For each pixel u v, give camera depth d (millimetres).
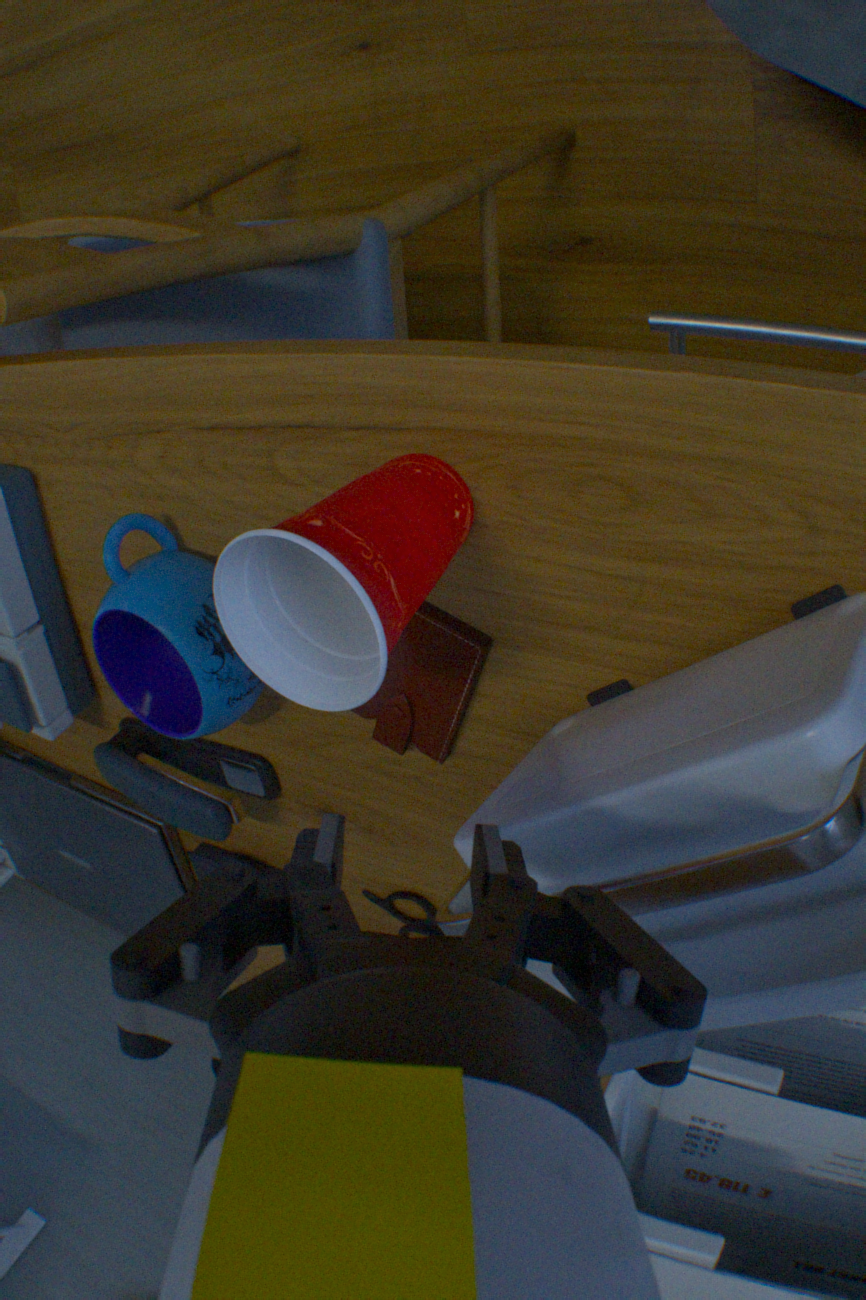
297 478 448
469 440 391
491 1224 93
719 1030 512
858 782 243
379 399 400
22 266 431
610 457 365
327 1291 80
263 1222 88
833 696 262
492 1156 105
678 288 1007
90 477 524
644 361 345
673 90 869
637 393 343
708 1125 412
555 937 231
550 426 369
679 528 368
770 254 931
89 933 956
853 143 812
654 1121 436
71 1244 637
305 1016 139
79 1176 698
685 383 332
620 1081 391
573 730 412
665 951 206
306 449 435
